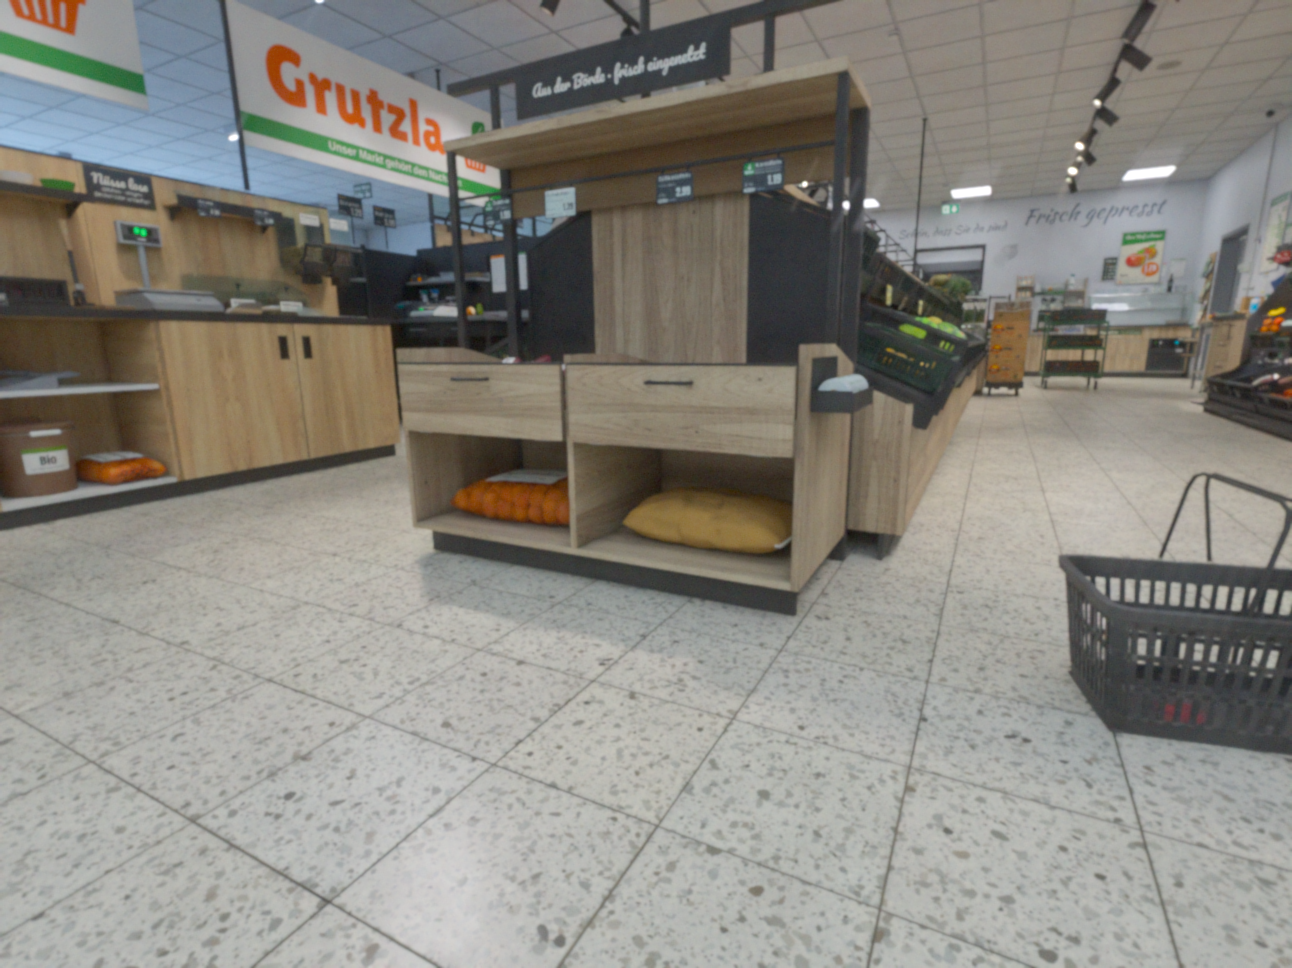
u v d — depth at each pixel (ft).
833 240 5.216
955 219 40.528
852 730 3.717
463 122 15.968
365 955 2.378
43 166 9.098
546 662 4.557
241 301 10.653
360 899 2.620
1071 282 37.959
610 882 2.687
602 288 7.471
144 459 9.511
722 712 3.913
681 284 7.009
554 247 7.667
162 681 4.361
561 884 2.680
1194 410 19.741
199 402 9.780
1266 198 26.489
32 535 7.860
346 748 3.607
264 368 10.603
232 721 3.883
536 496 6.596
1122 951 2.358
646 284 7.203
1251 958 2.325
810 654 4.626
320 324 11.407
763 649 4.712
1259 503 8.657
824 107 5.691
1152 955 2.341
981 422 17.498
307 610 5.511
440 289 19.640
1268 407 14.818
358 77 13.346
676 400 5.100
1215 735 3.516
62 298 8.642
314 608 5.552
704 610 5.411
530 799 3.184
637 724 3.802
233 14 11.151
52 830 3.017
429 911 2.560
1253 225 27.608
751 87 5.254
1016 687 4.155
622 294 7.365
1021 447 13.373
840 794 3.192
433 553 6.988
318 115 12.661
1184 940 2.397
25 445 8.264
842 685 4.205
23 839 2.964
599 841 2.910
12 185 8.392
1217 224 32.435
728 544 5.629
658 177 5.844
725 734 3.694
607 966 2.324
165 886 2.695
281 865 2.797
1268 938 2.401
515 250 7.781
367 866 2.786
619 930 2.466
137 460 9.523
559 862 2.794
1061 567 4.160
